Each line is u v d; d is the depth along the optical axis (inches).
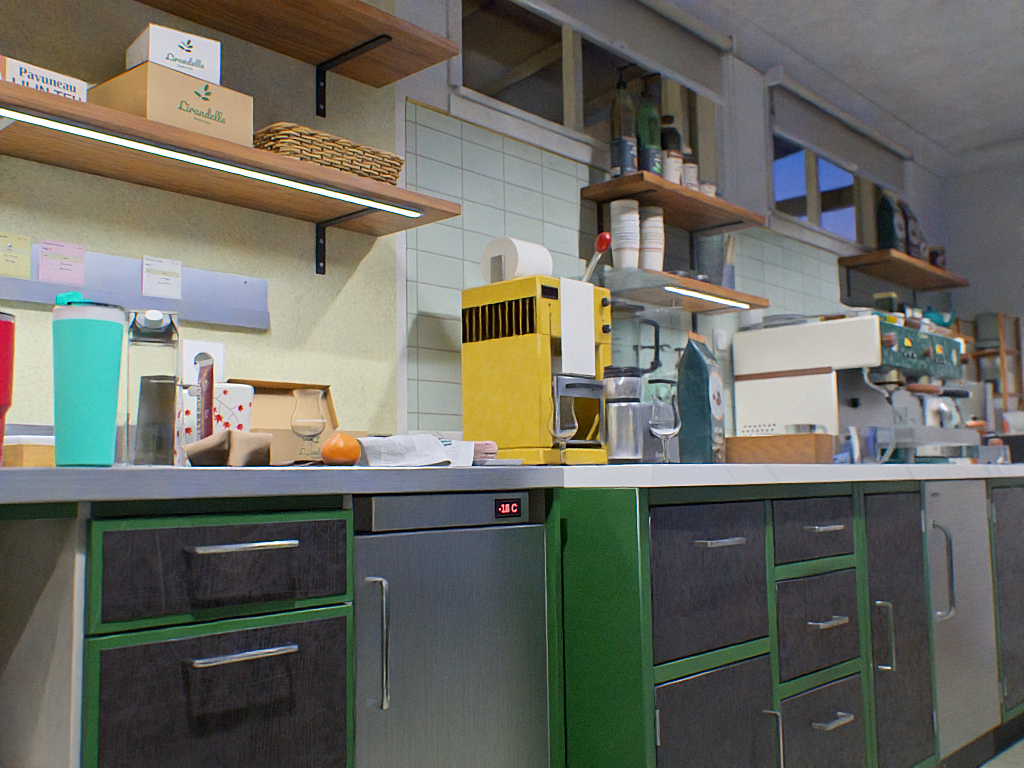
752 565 81.67
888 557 102.19
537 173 103.50
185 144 62.34
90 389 49.37
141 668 48.03
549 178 104.91
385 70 84.17
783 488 86.71
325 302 81.99
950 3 130.60
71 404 49.14
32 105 55.61
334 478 56.88
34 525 50.17
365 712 58.67
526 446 80.63
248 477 52.72
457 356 92.69
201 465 53.70
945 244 195.13
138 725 47.70
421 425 88.65
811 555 89.57
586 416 87.11
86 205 67.68
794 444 93.11
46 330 65.03
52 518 46.23
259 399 74.60
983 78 155.65
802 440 92.60
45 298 64.64
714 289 111.51
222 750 50.85
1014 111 170.15
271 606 53.73
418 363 88.97
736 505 80.55
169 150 62.37
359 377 84.02
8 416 62.86
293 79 81.39
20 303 63.95
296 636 54.67
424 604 62.75
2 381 45.26
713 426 86.68
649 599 70.61
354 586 58.92
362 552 59.44
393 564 61.14
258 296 77.06
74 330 49.34
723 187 131.18
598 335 86.20
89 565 46.81
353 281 84.36
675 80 122.93
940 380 138.12
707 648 75.68
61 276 65.79
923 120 173.69
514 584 69.03
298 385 76.81
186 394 66.19
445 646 63.79
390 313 87.15
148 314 53.38
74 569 46.87
